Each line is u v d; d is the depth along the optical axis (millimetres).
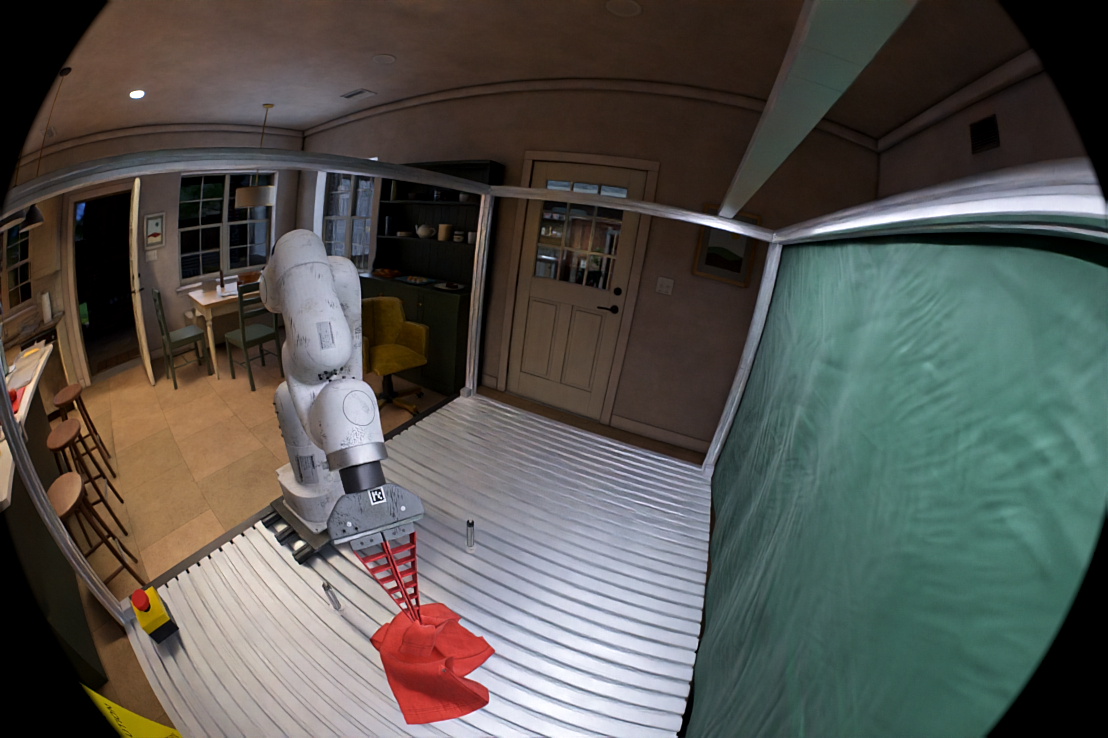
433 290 2680
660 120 2097
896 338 227
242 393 2309
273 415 2171
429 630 334
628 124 2190
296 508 524
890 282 245
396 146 2960
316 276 362
